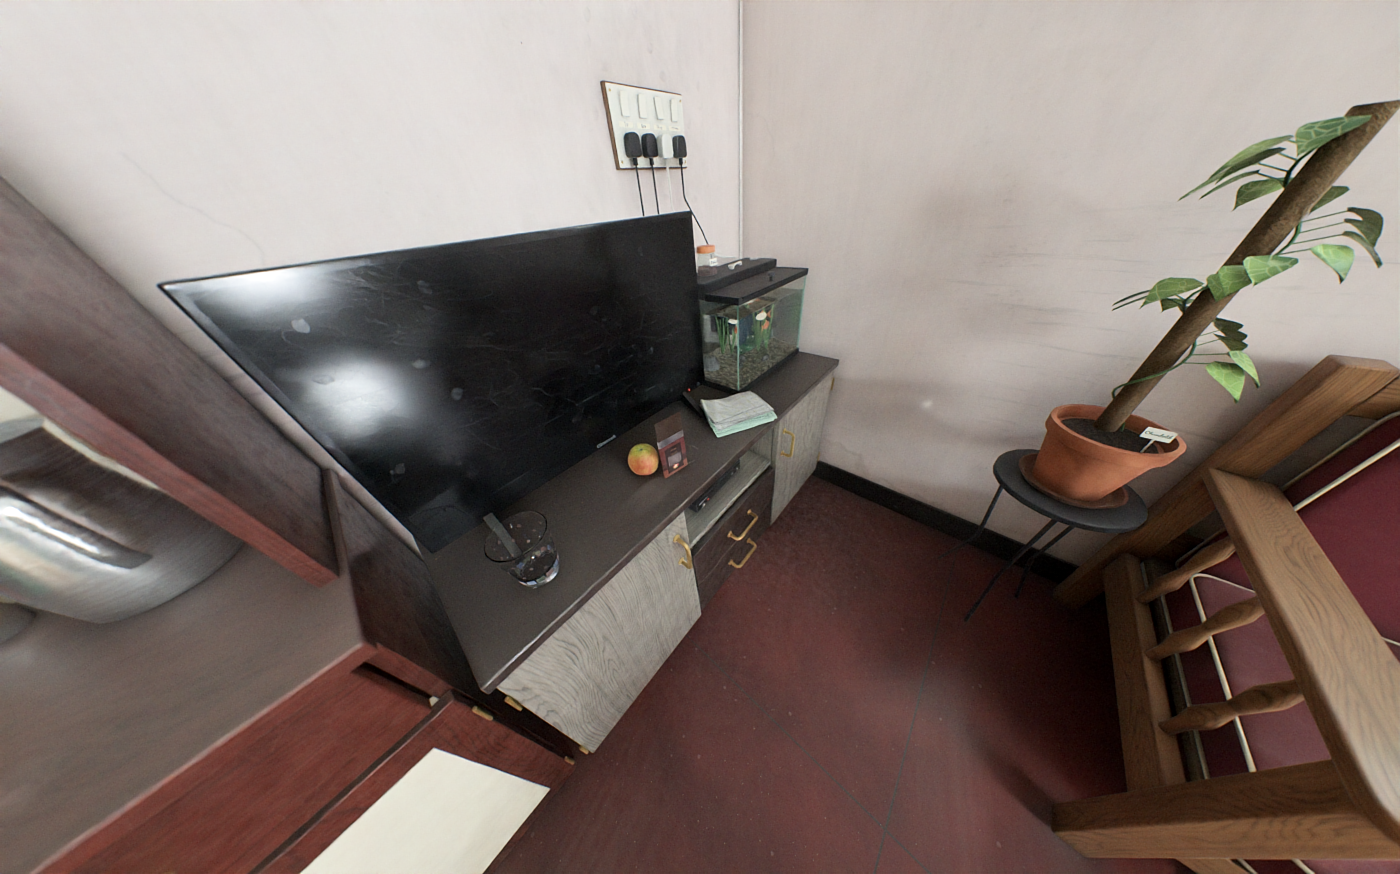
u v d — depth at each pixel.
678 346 0.813
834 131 0.840
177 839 0.259
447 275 0.428
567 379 0.612
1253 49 0.478
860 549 1.170
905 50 0.696
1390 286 0.496
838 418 1.259
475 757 0.476
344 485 0.569
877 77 0.743
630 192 0.782
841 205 0.910
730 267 0.967
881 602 1.017
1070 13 0.556
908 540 1.183
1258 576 0.482
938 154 0.739
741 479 0.955
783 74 0.851
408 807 0.415
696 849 0.662
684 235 0.706
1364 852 0.335
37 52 0.301
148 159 0.354
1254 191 0.486
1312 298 0.540
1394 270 0.489
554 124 0.621
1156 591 0.679
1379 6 0.418
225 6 0.357
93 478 0.314
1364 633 0.412
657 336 0.748
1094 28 0.548
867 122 0.791
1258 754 0.462
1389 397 0.497
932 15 0.650
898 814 0.676
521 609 0.499
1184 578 0.640
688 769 0.756
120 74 0.330
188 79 0.355
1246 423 0.644
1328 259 0.412
